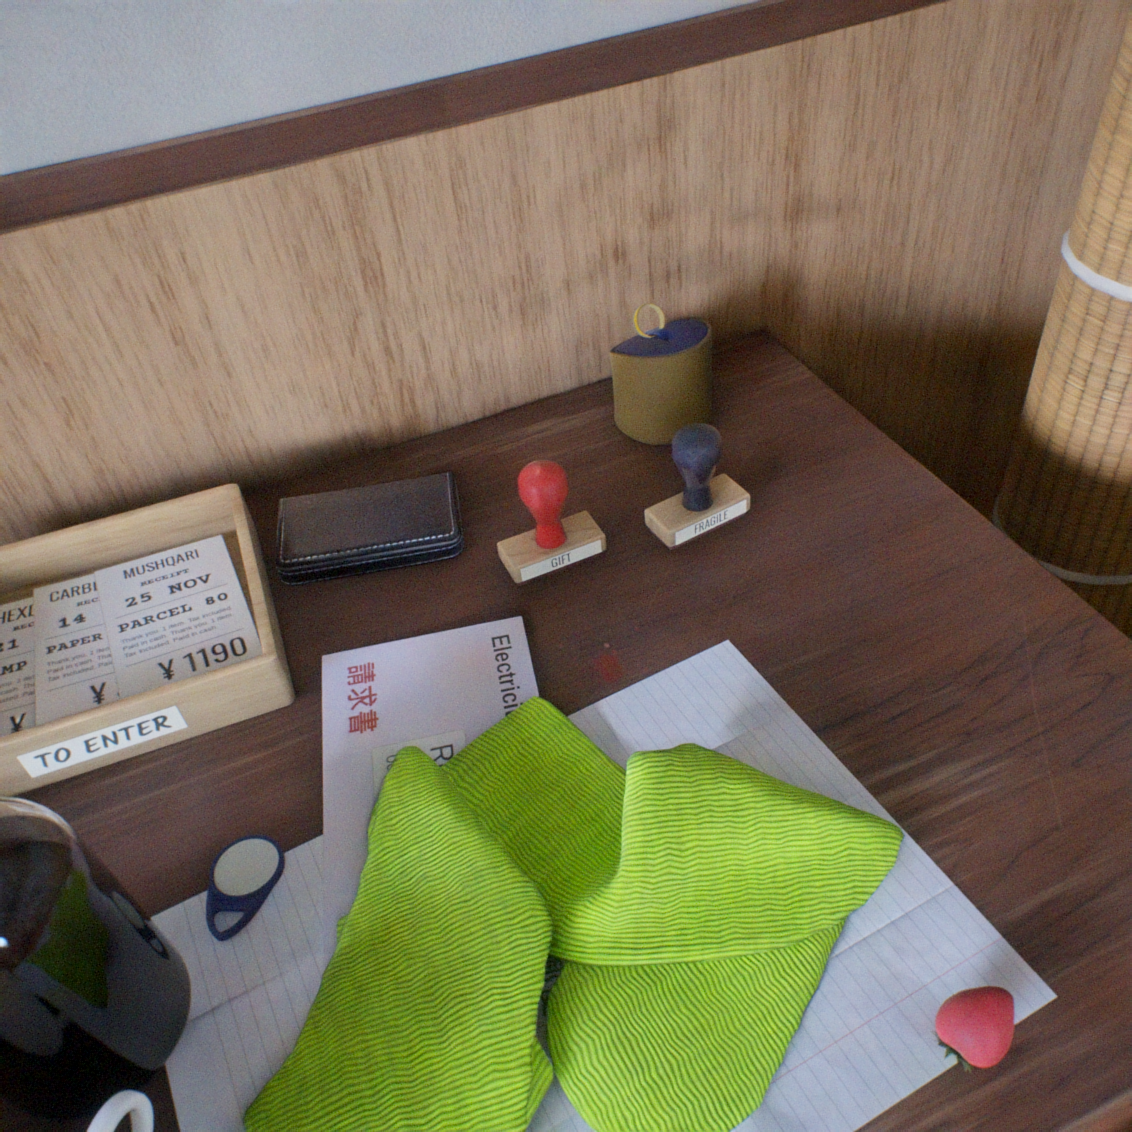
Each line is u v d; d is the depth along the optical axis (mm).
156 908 442
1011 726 471
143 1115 341
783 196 679
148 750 501
